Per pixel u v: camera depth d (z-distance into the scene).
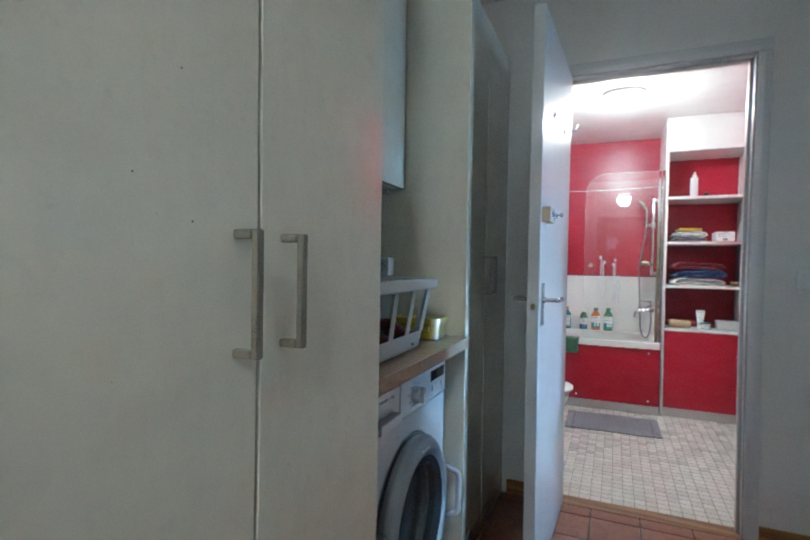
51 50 0.427
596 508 2.407
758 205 2.121
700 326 3.924
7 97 0.398
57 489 0.440
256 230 0.611
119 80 0.483
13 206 0.402
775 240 2.113
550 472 2.065
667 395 3.896
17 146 0.404
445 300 1.720
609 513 2.364
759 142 2.118
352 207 0.907
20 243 0.407
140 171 0.505
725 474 2.847
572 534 2.174
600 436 3.421
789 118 2.090
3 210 0.396
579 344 4.104
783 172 2.099
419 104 1.745
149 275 0.518
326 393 0.841
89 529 0.468
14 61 0.402
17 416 0.409
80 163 0.450
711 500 2.526
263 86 0.675
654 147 4.494
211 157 0.592
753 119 2.136
